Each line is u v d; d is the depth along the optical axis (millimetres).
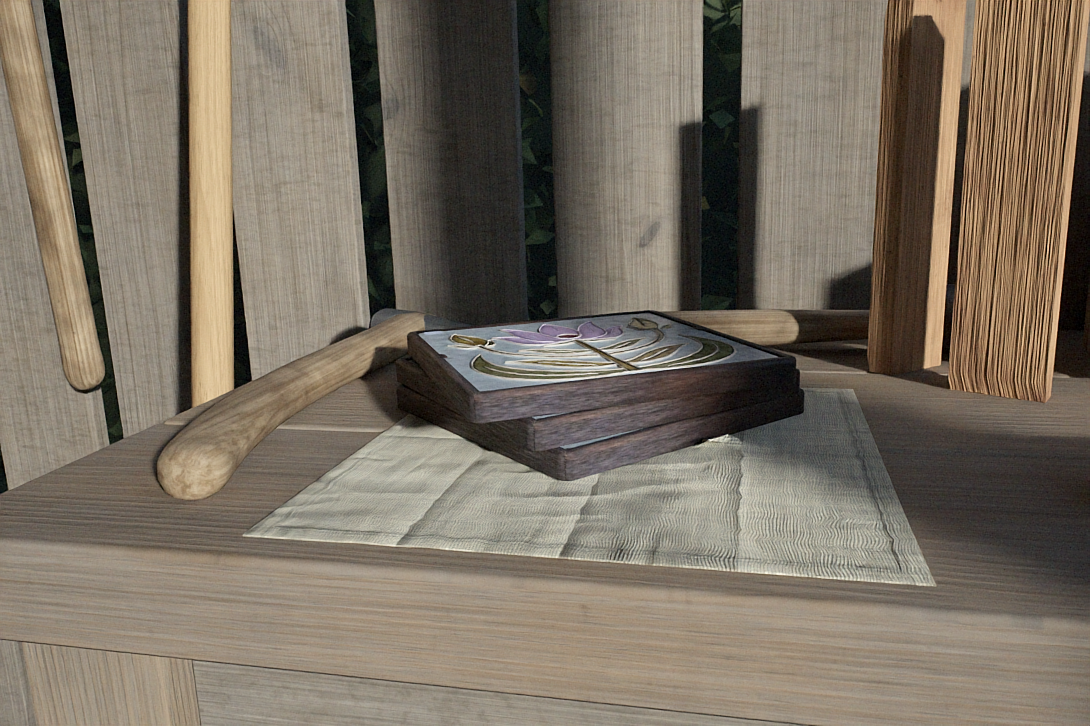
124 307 832
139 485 385
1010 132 450
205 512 351
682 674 280
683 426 404
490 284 746
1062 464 373
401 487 369
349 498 359
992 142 456
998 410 454
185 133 777
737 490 353
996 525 314
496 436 407
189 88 666
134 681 351
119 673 352
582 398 379
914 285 527
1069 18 423
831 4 639
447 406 440
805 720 274
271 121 756
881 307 530
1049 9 428
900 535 307
